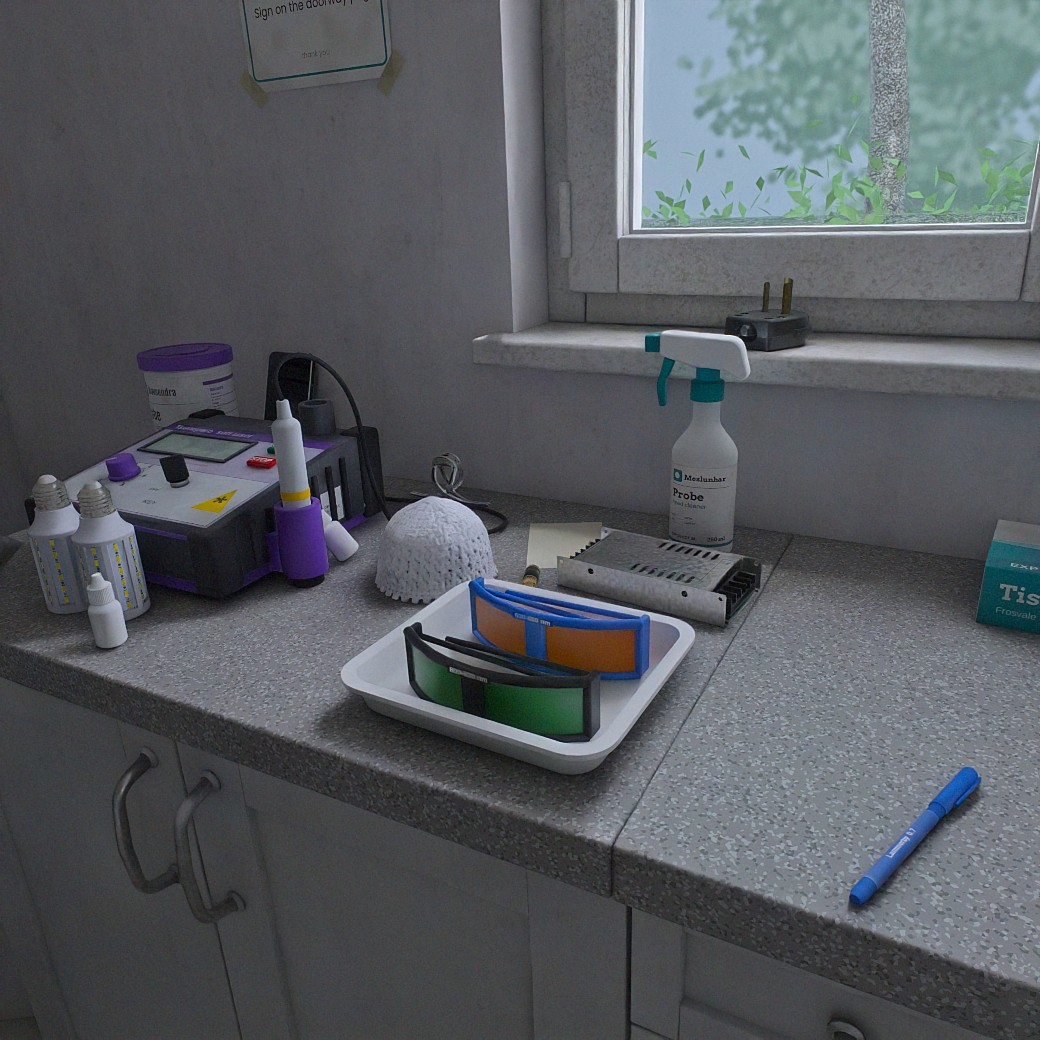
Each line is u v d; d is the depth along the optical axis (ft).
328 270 3.469
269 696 2.049
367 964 2.269
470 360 3.297
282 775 1.942
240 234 3.621
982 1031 1.307
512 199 3.025
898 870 1.462
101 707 2.218
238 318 3.791
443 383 3.393
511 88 2.914
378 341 3.473
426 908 2.064
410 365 3.439
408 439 3.573
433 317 3.309
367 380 3.568
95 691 2.205
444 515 2.511
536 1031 1.984
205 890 2.489
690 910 1.502
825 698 1.955
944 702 1.922
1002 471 2.552
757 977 1.646
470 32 2.857
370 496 3.017
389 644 2.069
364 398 3.609
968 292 2.614
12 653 2.344
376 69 3.057
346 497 2.908
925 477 2.661
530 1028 2.033
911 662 2.086
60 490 2.431
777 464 2.868
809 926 1.393
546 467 3.301
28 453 4.917
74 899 3.003
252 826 2.271
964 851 1.498
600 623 1.978
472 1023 2.137
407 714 1.881
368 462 2.721
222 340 3.883
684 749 1.797
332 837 2.103
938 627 2.242
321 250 3.451
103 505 2.359
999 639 2.173
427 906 2.059
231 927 2.492
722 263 2.929
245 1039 2.695
